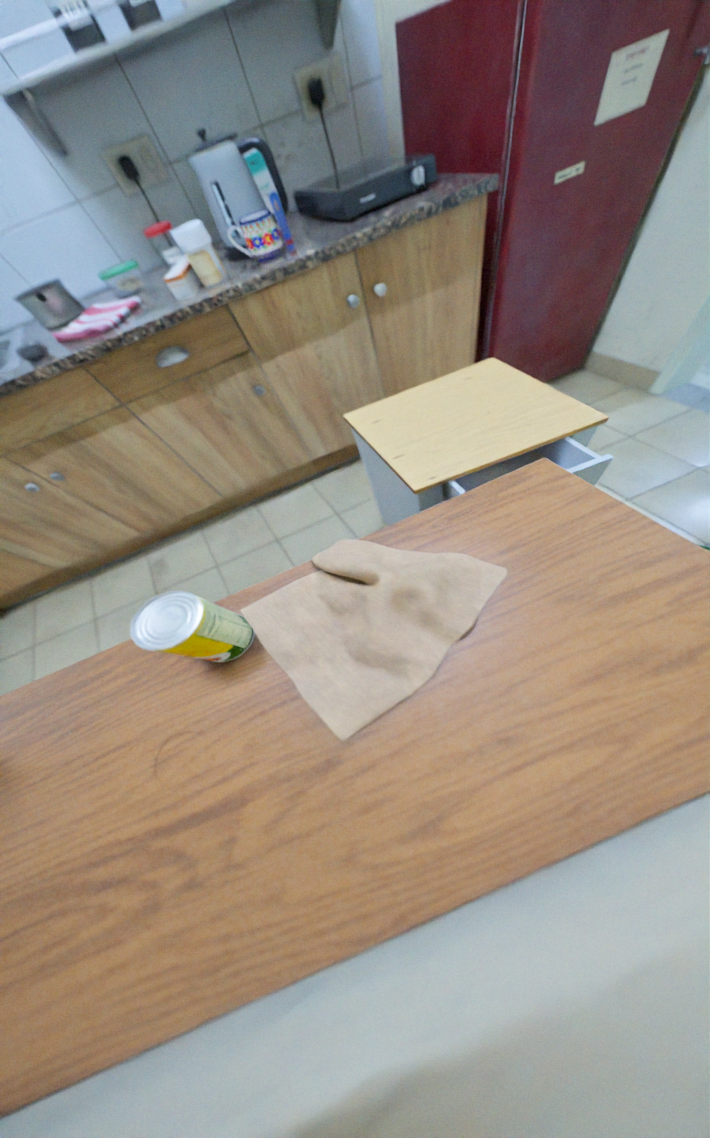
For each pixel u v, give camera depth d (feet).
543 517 1.340
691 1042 0.423
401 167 2.903
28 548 4.350
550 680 1.029
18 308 3.642
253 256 2.869
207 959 0.863
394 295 3.457
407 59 3.065
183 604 1.098
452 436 2.565
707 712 0.907
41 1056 0.835
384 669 1.141
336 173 3.370
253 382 3.658
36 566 4.641
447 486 2.480
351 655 1.190
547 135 2.768
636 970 0.540
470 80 2.774
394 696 1.079
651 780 0.859
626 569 1.158
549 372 5.067
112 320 2.917
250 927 0.878
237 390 3.665
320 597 1.347
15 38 2.238
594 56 2.493
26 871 1.066
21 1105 0.799
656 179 3.485
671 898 0.643
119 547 5.162
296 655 1.223
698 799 0.912
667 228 3.641
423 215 2.903
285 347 3.482
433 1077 0.516
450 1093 0.485
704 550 1.135
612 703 0.964
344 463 5.451
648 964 0.541
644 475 4.106
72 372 2.991
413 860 0.878
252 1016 0.844
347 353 3.780
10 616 5.255
